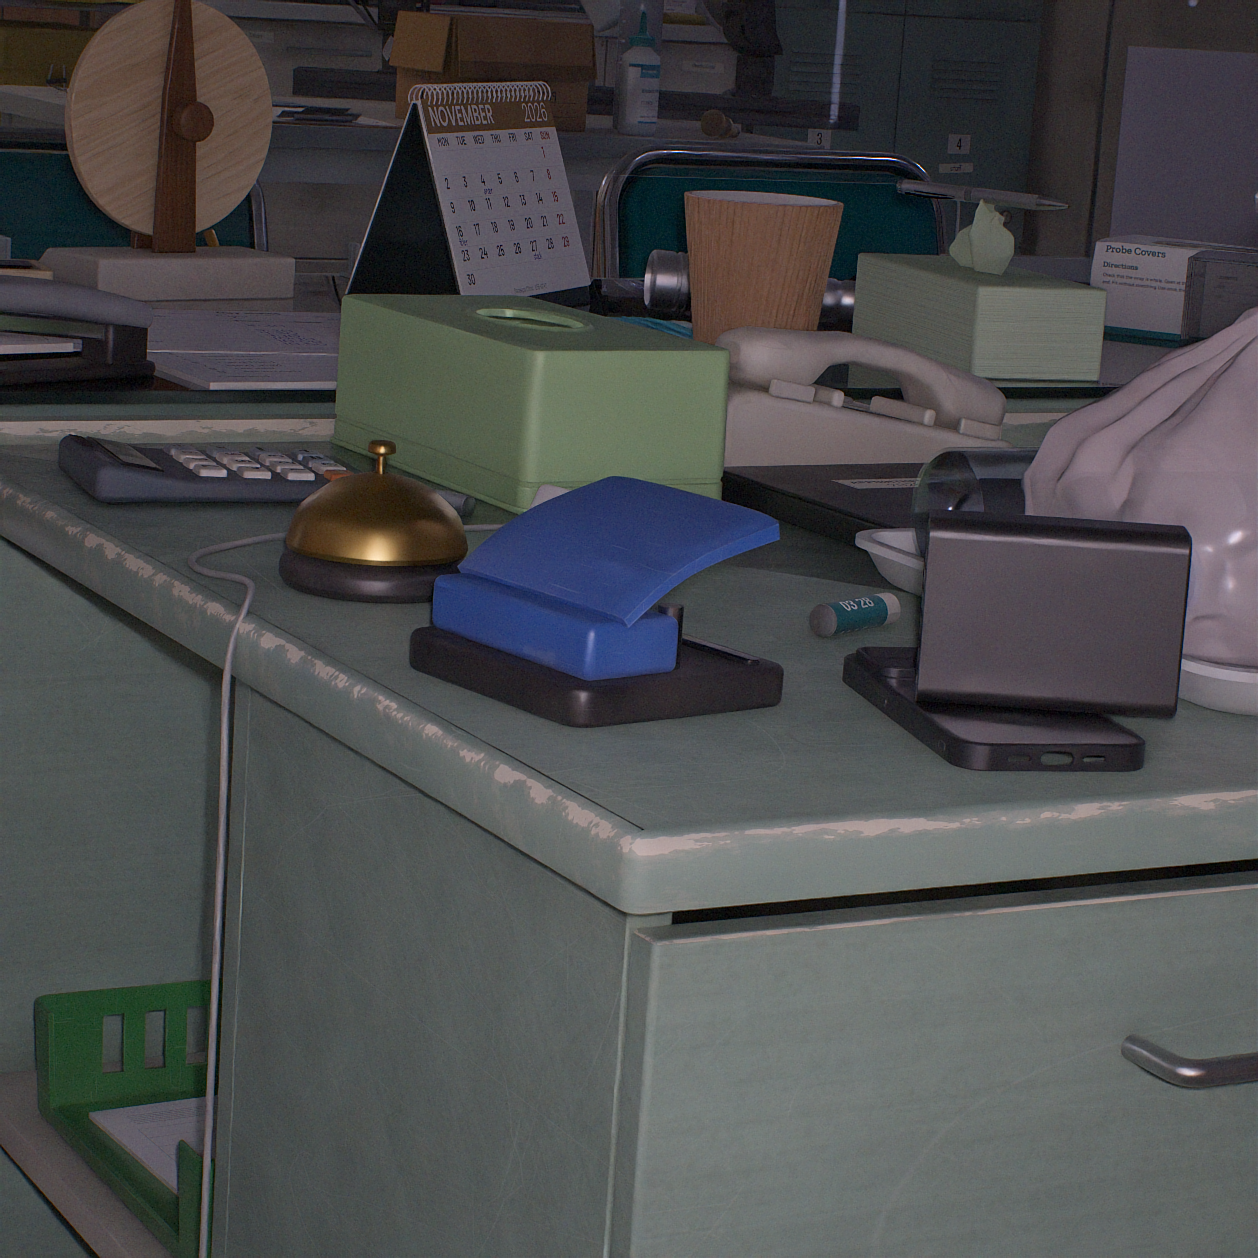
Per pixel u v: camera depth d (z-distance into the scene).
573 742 1.178
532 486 1.637
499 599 1.241
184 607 1.409
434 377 1.715
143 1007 1.772
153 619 1.443
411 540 1.400
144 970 1.839
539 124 2.426
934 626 1.226
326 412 1.865
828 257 2.104
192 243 2.332
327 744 1.326
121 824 1.813
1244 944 1.213
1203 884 1.204
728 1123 1.119
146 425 1.802
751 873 1.081
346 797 1.311
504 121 2.369
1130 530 1.220
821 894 1.097
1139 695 1.227
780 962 1.115
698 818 1.085
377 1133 1.297
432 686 1.251
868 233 3.346
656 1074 1.100
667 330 2.269
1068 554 1.218
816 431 1.768
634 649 1.211
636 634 1.210
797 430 1.761
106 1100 1.767
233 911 1.427
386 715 1.226
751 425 1.744
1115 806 1.151
